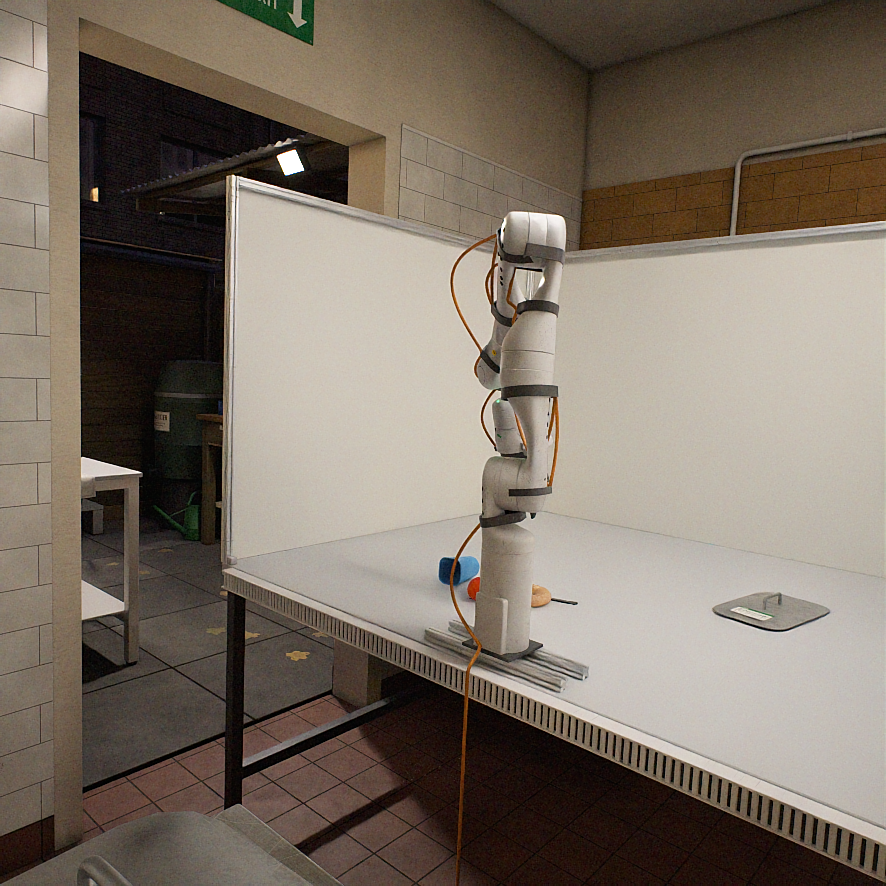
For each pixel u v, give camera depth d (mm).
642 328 2319
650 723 1024
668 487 2281
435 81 2541
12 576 1648
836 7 2618
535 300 1171
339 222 1931
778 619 1472
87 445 5248
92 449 5278
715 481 2177
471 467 2461
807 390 1991
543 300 1166
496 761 2288
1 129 1547
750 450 2103
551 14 2798
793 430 2020
